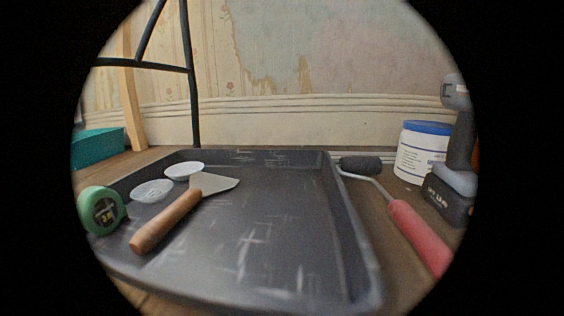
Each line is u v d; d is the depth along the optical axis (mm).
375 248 208
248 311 126
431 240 171
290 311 105
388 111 571
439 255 151
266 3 528
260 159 458
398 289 153
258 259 199
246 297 115
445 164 265
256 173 428
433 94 542
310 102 601
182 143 719
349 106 585
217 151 471
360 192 336
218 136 685
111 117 738
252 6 536
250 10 542
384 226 243
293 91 612
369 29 512
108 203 227
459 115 228
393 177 388
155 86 675
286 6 524
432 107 544
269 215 275
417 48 503
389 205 254
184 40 469
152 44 619
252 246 218
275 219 266
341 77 575
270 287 166
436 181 268
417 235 189
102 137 569
